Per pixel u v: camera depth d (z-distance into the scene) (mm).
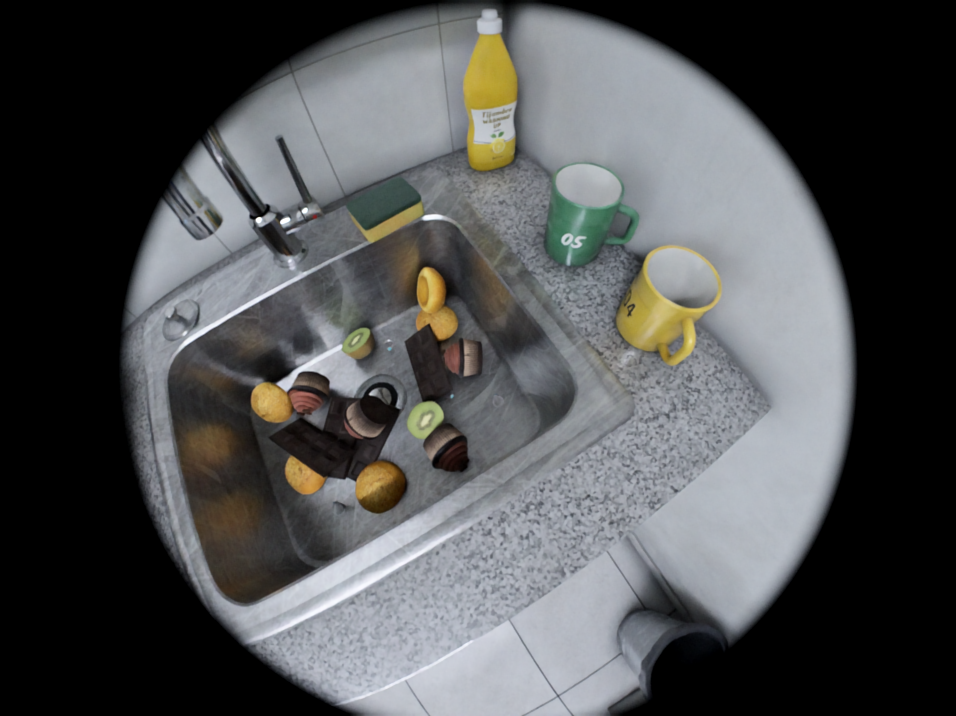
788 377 318
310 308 479
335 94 362
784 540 415
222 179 363
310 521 463
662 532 822
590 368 365
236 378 493
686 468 321
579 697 884
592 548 296
